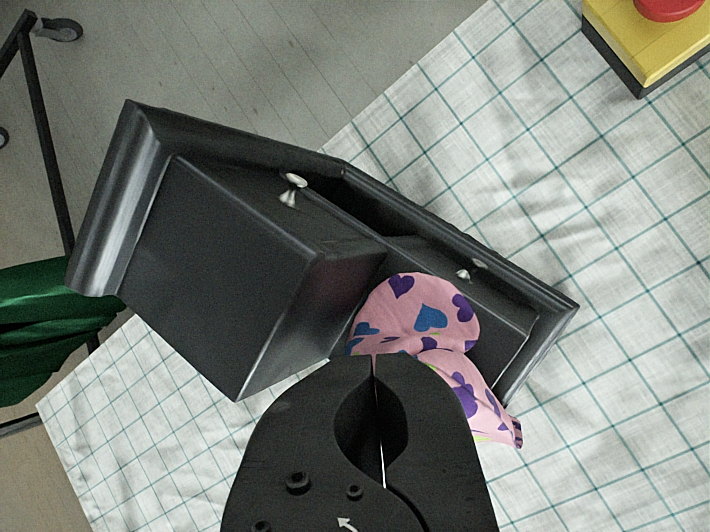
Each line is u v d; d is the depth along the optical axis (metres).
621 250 0.348
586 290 0.359
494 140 0.380
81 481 0.624
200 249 0.240
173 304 0.251
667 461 0.343
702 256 0.327
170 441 0.550
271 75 1.351
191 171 0.239
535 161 0.368
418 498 0.110
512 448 0.389
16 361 1.137
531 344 0.359
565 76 0.355
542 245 0.370
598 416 0.361
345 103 1.262
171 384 0.543
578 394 0.366
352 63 1.246
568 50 0.353
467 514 0.104
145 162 0.235
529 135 0.369
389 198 0.401
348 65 1.251
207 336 0.243
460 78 0.388
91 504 0.618
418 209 0.398
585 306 0.360
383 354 0.191
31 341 1.090
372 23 1.216
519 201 0.375
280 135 1.351
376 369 0.175
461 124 0.390
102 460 0.603
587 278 0.358
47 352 1.202
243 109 1.398
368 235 0.305
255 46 1.367
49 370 1.286
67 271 0.254
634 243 0.344
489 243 0.387
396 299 0.297
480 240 0.390
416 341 0.239
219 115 1.435
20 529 2.025
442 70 0.393
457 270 0.354
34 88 1.513
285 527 0.106
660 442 0.344
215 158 0.272
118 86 1.605
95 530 0.619
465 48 0.384
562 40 0.355
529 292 0.358
